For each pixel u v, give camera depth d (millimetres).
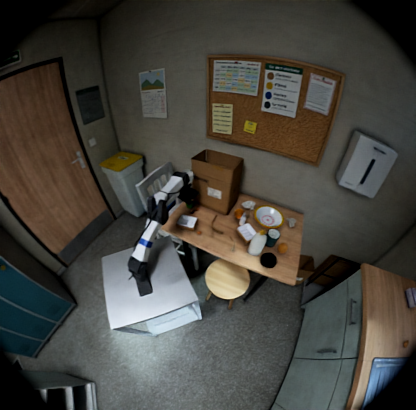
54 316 863
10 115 521
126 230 1930
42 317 737
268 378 771
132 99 1205
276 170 1049
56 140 1013
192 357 948
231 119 962
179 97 1023
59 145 1060
